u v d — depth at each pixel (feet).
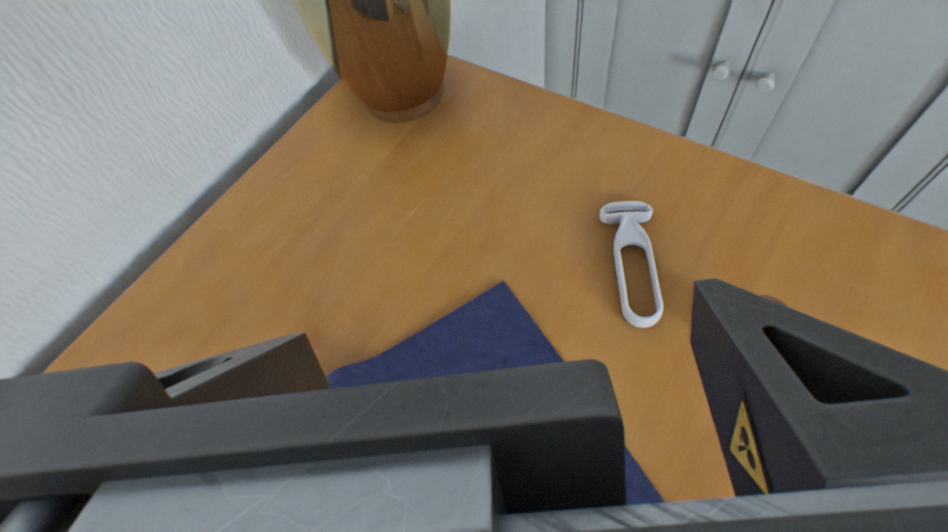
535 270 1.599
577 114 1.892
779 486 0.241
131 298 1.753
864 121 3.043
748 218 1.589
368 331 1.573
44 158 1.501
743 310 0.291
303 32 2.055
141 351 1.646
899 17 2.549
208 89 1.828
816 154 3.389
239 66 1.889
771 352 0.259
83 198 1.642
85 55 1.471
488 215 1.724
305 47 2.096
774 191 1.623
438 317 1.564
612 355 1.436
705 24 3.139
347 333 1.579
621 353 1.435
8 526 0.170
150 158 1.765
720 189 1.653
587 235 1.635
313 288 1.675
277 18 1.930
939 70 2.626
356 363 1.483
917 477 0.195
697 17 3.134
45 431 0.184
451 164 1.855
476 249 1.665
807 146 3.381
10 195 1.472
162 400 0.218
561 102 1.932
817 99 3.102
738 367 0.271
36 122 1.445
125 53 1.554
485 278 1.609
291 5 1.955
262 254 1.770
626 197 1.686
